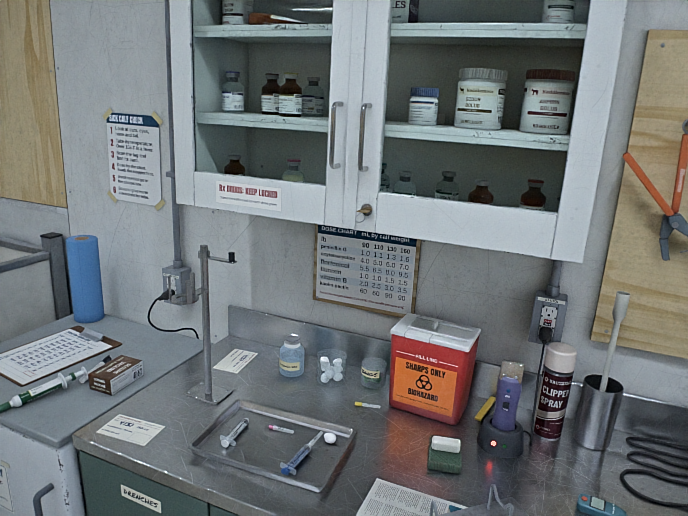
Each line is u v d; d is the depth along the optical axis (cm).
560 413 117.8
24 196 190.8
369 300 143.3
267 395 133.0
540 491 103.5
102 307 175.8
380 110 99.5
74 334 163.1
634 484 106.3
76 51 164.2
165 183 162.7
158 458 107.5
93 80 164.3
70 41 164.2
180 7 111.1
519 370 111.0
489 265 128.8
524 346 130.2
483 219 96.8
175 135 119.8
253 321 160.3
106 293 185.7
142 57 154.6
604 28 81.7
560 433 120.2
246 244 156.2
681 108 103.2
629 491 104.2
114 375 133.0
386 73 97.9
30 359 146.4
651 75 103.9
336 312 149.5
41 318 184.5
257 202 115.4
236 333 164.2
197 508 103.1
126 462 107.9
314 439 113.9
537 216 92.9
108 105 164.3
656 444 119.8
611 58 82.4
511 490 103.5
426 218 101.1
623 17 80.3
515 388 110.9
